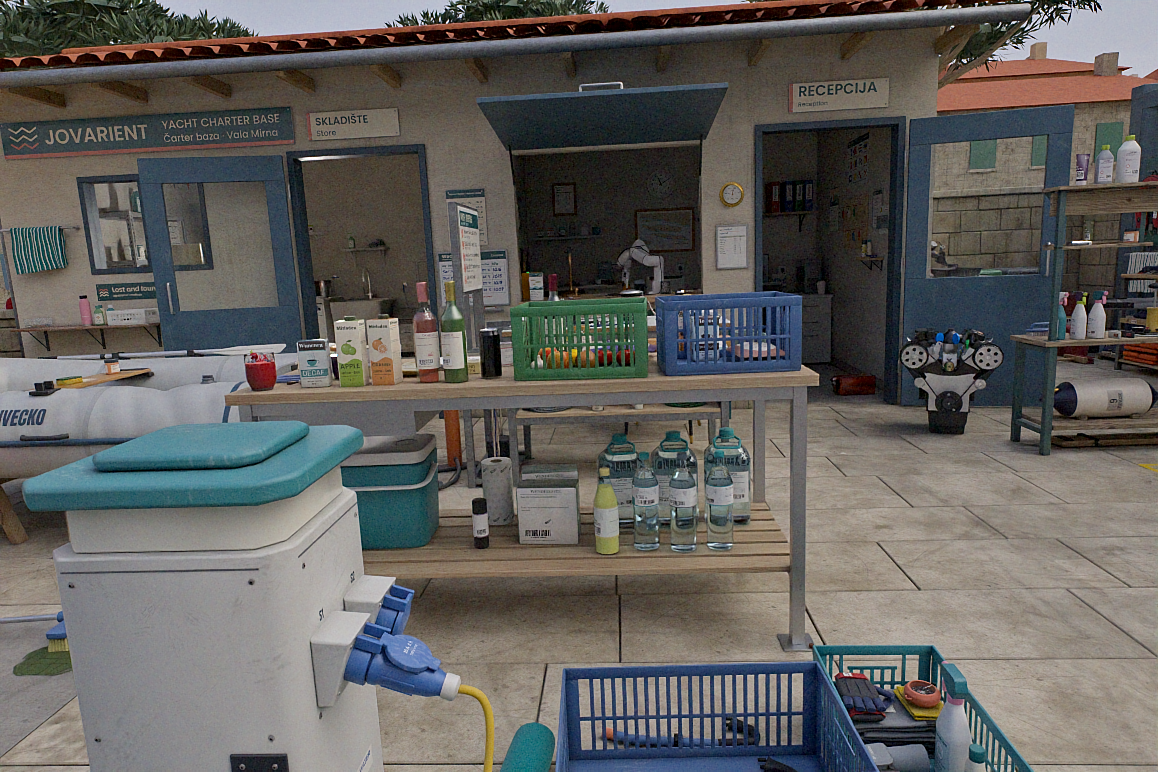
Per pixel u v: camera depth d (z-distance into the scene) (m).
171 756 0.887
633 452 2.533
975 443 4.423
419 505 2.497
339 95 5.472
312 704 0.895
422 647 0.939
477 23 6.600
